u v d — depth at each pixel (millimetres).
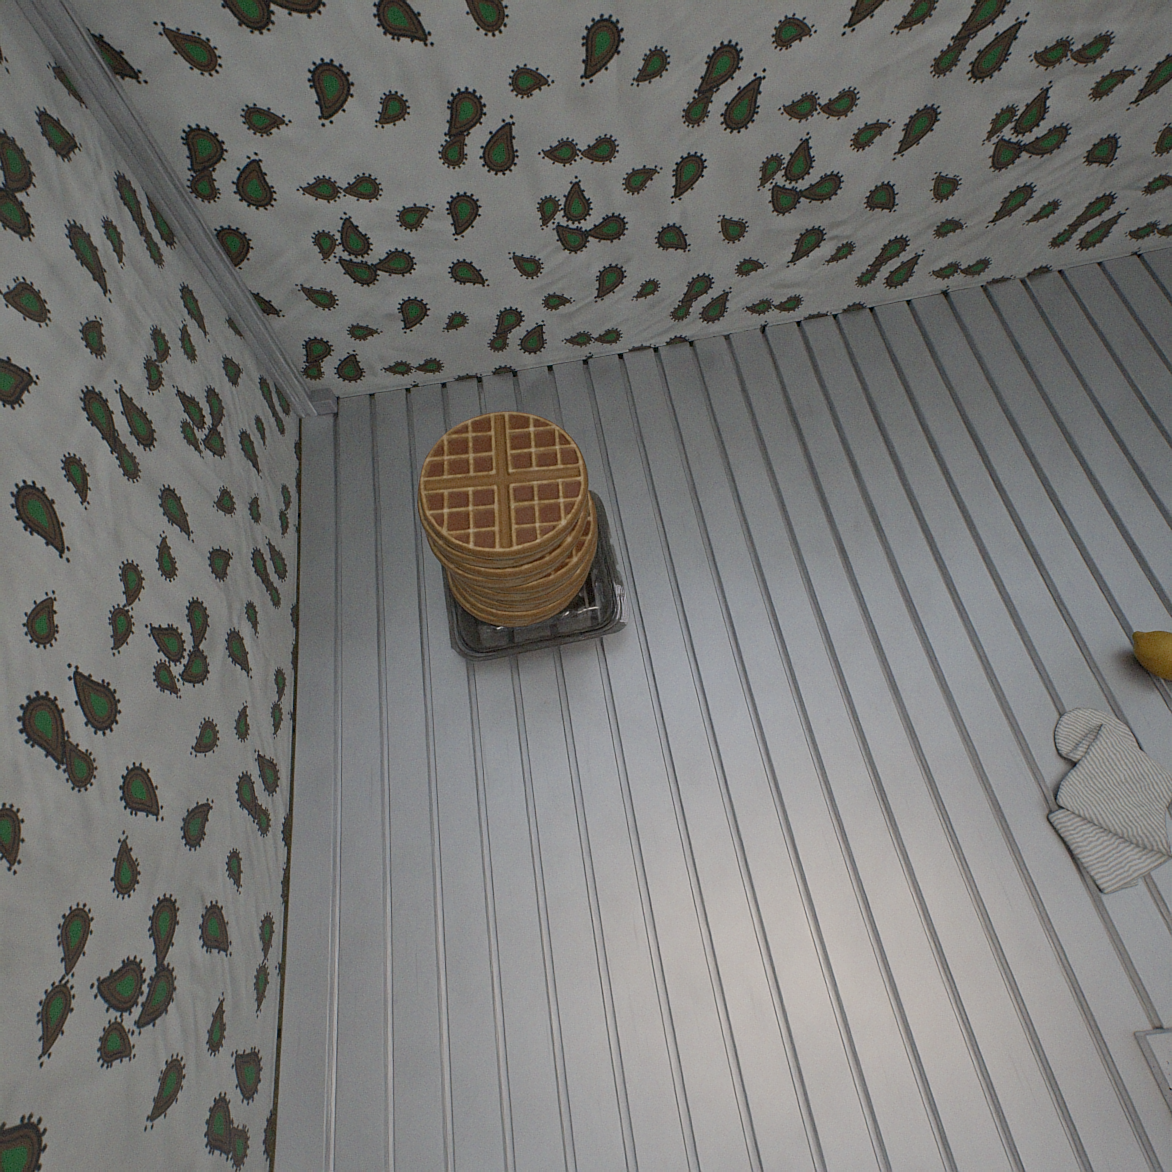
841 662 888
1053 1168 676
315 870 821
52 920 496
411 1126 715
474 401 1107
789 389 1078
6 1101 448
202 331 853
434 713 892
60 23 660
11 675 494
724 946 762
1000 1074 706
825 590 931
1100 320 1091
